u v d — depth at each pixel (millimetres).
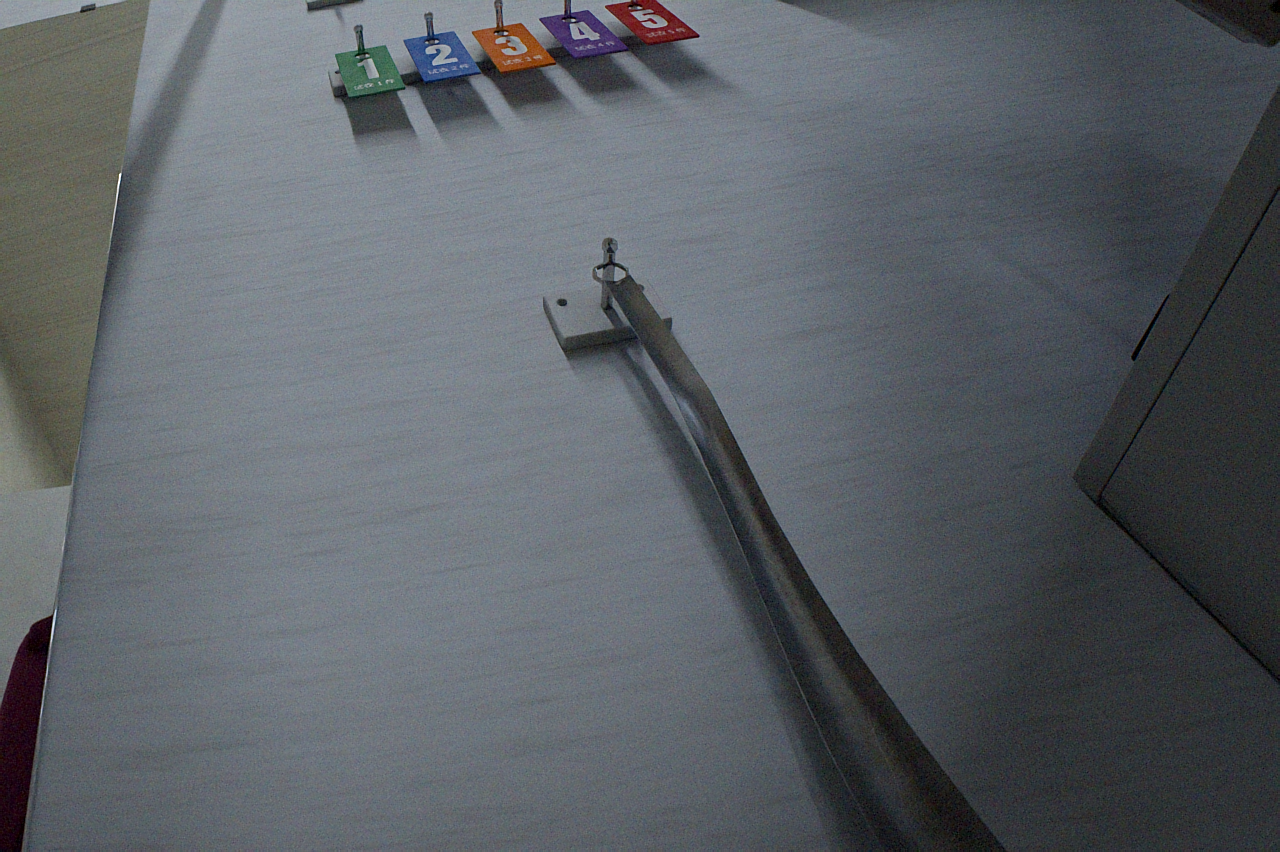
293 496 525
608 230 667
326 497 520
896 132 687
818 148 693
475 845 342
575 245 661
